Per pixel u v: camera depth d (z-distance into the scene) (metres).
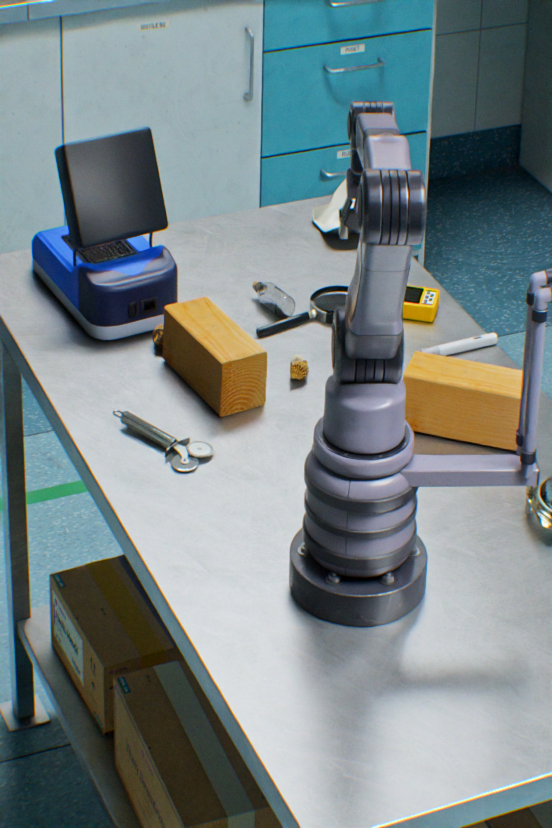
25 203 5.182
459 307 3.718
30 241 5.232
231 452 3.294
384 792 2.632
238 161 5.388
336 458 2.853
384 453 2.859
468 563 3.058
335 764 2.675
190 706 3.603
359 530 2.879
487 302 5.778
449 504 3.188
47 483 4.955
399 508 2.886
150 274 3.570
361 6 5.350
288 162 5.452
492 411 3.297
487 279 5.893
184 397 3.431
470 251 6.036
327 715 2.758
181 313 3.470
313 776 2.654
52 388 3.443
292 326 3.642
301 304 3.710
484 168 6.506
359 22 5.367
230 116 5.324
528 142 6.473
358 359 2.801
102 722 3.821
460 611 2.959
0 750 4.139
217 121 5.314
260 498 3.187
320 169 5.502
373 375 2.817
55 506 4.874
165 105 5.233
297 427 3.362
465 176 6.467
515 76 6.419
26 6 4.943
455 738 2.724
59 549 4.729
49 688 3.942
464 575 3.033
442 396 3.314
